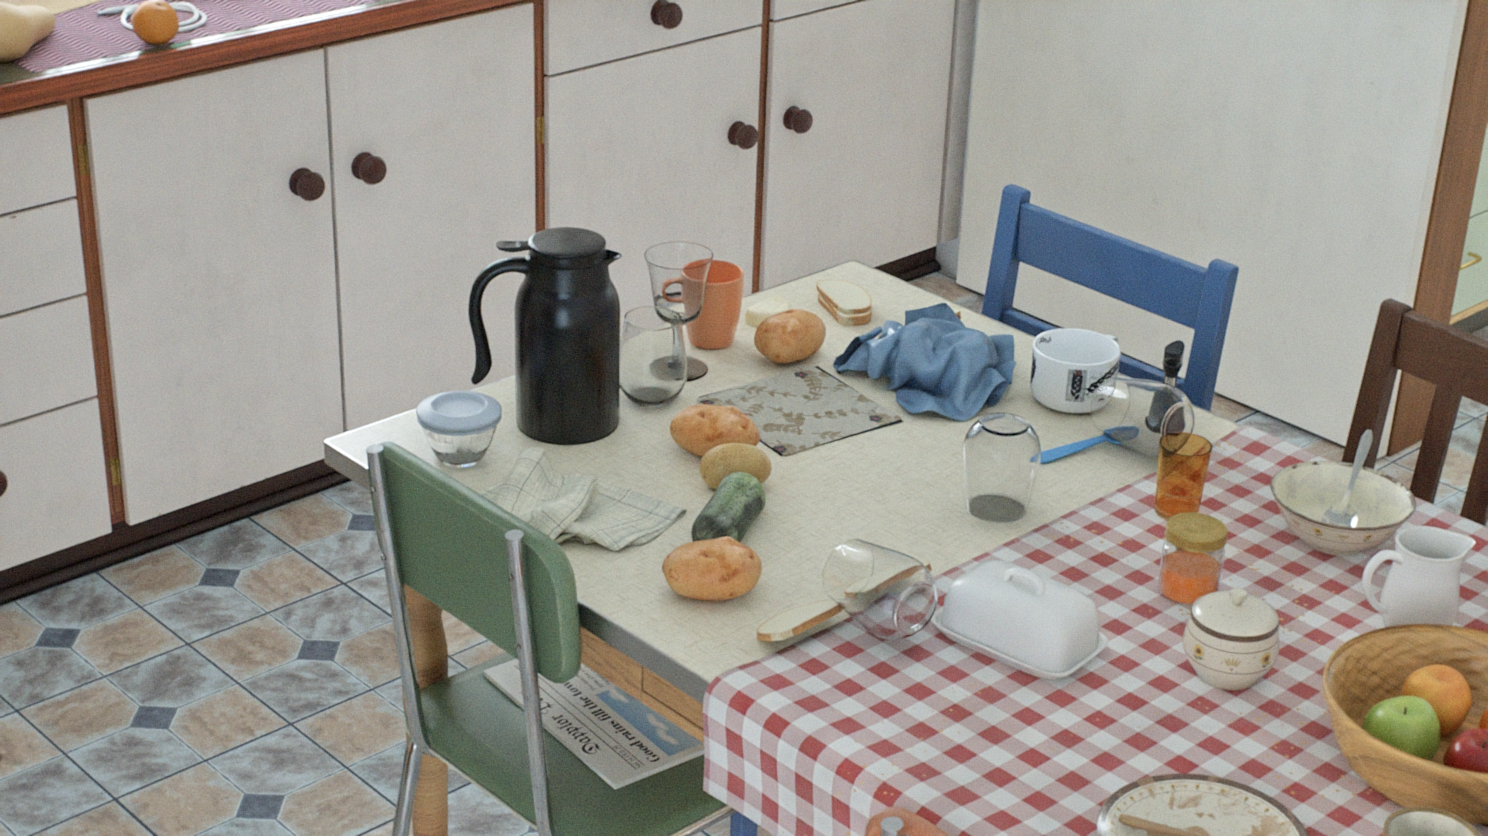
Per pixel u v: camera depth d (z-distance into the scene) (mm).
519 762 2694
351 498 4179
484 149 4118
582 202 4327
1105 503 2675
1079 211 4799
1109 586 2508
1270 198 4433
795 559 2541
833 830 2224
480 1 3954
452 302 4195
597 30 4200
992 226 4995
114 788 3377
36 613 3797
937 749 2222
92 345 3725
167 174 3686
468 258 4184
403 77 3938
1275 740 2255
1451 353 2799
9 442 3663
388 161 3980
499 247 2695
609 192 4366
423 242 4098
